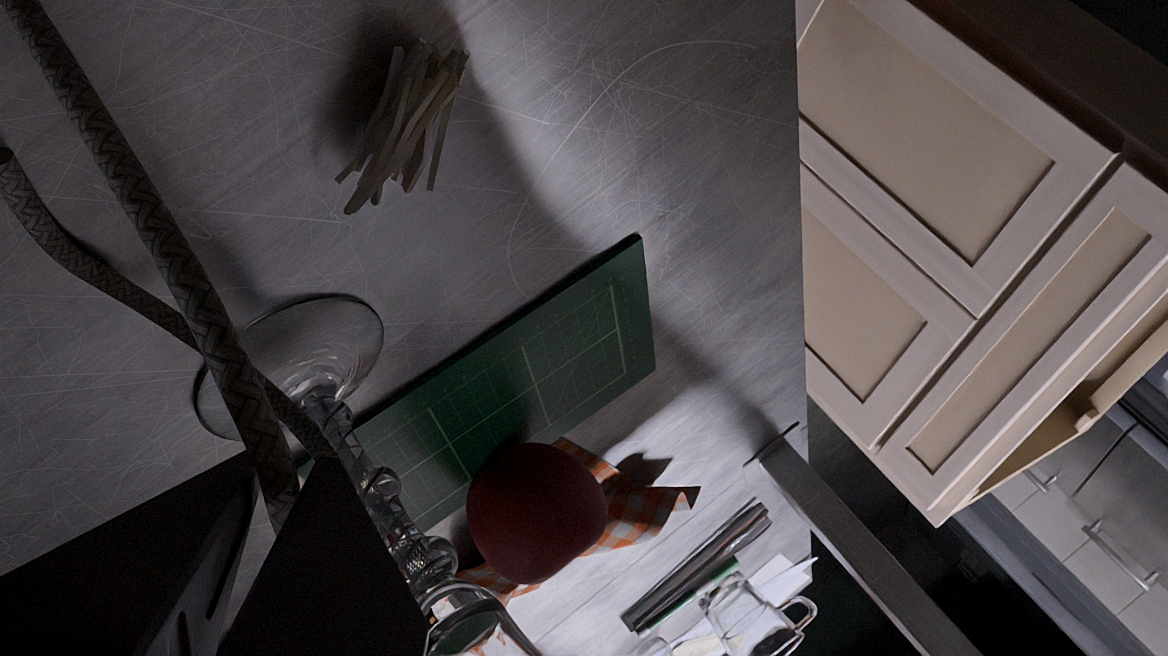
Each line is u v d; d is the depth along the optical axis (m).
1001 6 1.716
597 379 0.528
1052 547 3.111
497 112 0.339
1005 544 3.297
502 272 0.410
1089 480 2.931
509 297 0.426
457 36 0.304
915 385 1.658
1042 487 3.115
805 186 1.742
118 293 0.285
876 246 1.663
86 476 0.344
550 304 0.444
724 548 0.922
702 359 0.607
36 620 0.129
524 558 0.485
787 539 1.147
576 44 0.339
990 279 1.530
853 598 7.310
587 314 0.471
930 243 1.591
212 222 0.298
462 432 0.479
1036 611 6.194
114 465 0.349
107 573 0.140
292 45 0.271
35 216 0.252
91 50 0.238
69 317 0.291
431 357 0.423
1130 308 1.411
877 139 1.630
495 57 0.320
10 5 0.197
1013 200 1.486
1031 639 6.864
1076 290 1.444
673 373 0.595
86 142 0.181
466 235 0.377
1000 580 6.313
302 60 0.276
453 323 0.414
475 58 0.315
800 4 1.682
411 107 0.290
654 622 0.975
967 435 1.611
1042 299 1.482
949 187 1.555
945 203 1.565
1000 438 1.589
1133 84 1.664
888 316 1.676
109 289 0.282
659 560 0.875
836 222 1.710
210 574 0.152
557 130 0.366
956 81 1.511
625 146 0.399
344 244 0.340
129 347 0.313
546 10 0.319
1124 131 1.374
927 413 1.651
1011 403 1.542
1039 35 1.667
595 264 0.447
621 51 0.356
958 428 1.620
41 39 0.192
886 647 7.128
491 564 0.500
